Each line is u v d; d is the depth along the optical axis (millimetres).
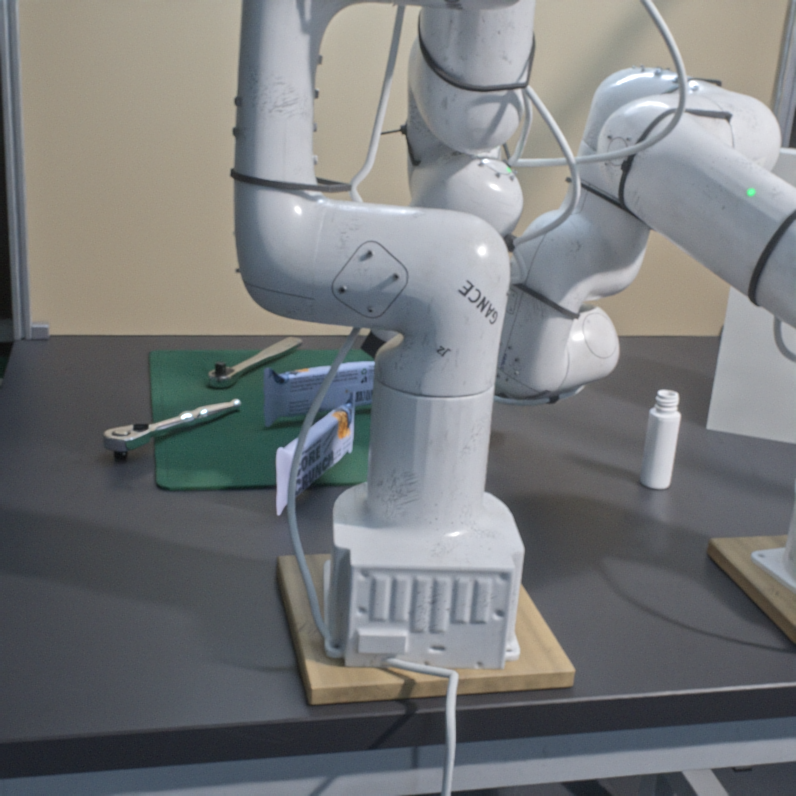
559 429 1231
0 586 851
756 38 1475
